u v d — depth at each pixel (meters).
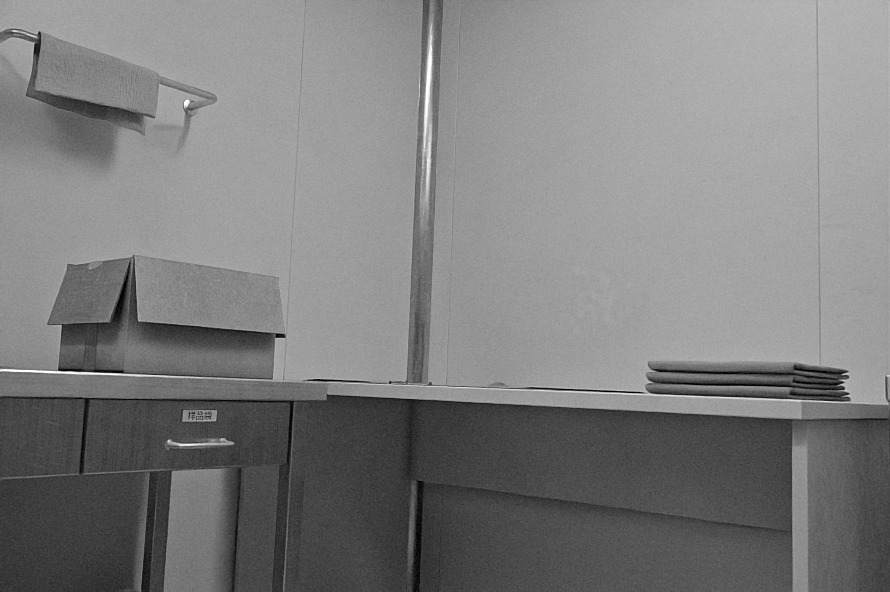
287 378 2.423
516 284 2.607
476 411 2.574
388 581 2.637
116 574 2.012
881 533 1.639
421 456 2.699
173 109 2.179
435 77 2.923
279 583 1.658
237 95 2.332
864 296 1.954
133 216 2.083
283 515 1.672
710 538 2.128
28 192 1.893
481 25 2.815
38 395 1.284
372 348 2.684
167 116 2.166
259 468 2.286
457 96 2.853
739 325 2.138
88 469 1.368
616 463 2.249
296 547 1.676
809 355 2.019
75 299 1.646
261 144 2.387
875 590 1.591
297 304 2.462
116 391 1.378
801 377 1.473
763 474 1.996
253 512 2.265
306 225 2.500
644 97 2.385
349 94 2.654
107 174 2.036
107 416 1.396
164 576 1.983
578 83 2.537
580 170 2.499
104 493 1.998
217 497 2.231
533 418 2.436
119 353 1.552
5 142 1.860
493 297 2.660
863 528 1.548
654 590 2.210
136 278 1.552
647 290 2.315
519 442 2.459
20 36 1.772
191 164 2.213
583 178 2.489
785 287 2.073
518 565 2.493
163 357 1.599
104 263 1.623
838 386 1.650
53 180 1.937
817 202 2.045
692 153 2.272
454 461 2.609
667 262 2.285
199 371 1.657
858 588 1.510
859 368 1.944
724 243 2.187
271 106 2.419
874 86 1.988
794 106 2.106
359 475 2.563
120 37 2.076
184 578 2.148
